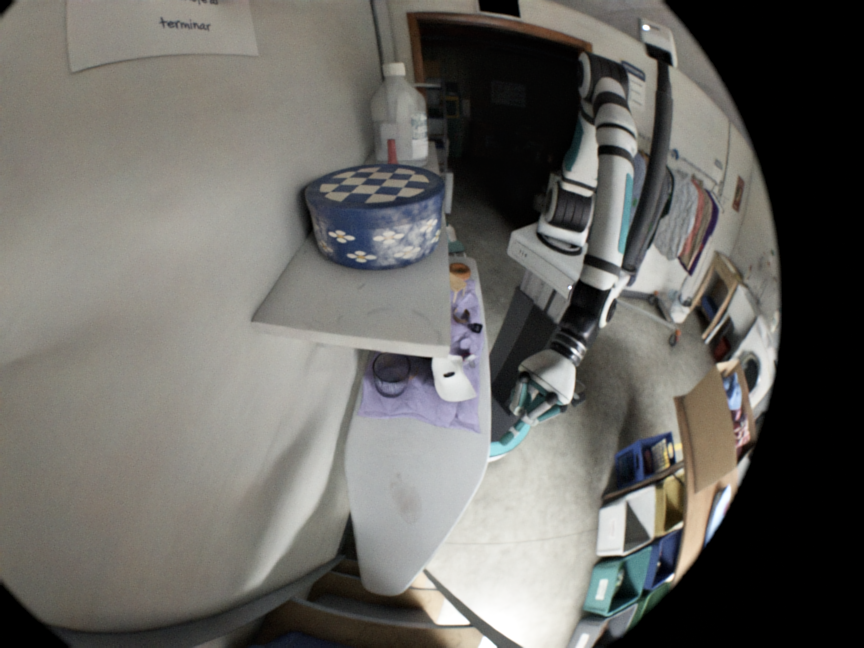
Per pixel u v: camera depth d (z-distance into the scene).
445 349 0.219
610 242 0.239
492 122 4.992
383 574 0.363
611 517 0.555
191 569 0.155
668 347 1.174
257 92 0.226
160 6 0.081
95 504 0.091
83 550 0.063
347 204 0.271
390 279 0.291
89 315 0.112
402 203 0.253
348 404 0.752
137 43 0.086
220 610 0.169
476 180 4.187
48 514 0.053
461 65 4.254
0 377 0.052
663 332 1.298
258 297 0.290
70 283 0.099
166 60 0.116
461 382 0.681
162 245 0.163
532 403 0.347
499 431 1.086
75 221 0.097
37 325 0.079
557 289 0.530
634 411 1.010
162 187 0.153
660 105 0.149
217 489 0.221
